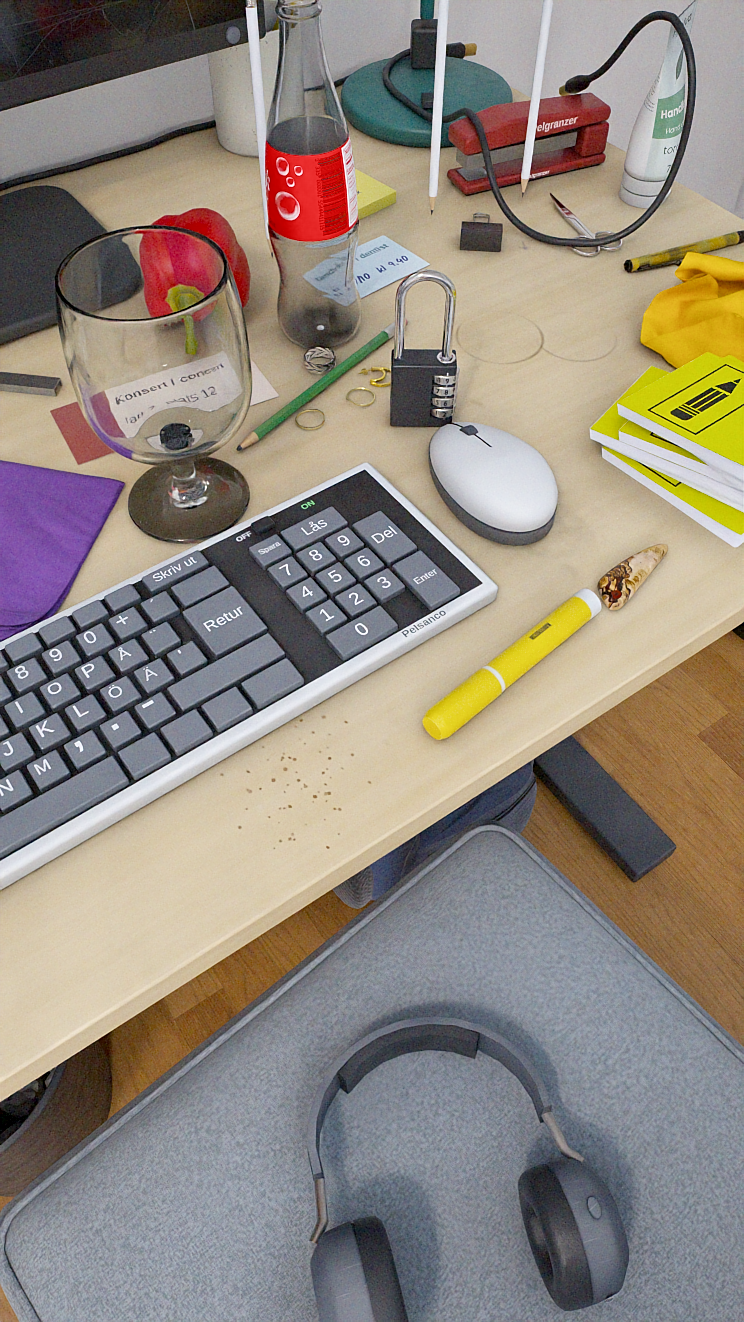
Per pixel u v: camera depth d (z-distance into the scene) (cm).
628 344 66.5
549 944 68.1
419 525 54.1
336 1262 50.7
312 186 56.1
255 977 113.0
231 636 48.8
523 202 77.8
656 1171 59.2
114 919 41.9
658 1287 55.2
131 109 87.3
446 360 57.4
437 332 67.3
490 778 47.3
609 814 121.3
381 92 85.1
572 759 126.1
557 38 109.7
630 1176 59.2
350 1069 60.3
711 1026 66.1
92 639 48.7
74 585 53.4
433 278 52.9
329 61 95.4
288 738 47.5
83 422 61.4
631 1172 59.3
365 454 59.7
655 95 69.9
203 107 91.2
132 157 82.3
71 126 85.3
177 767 44.9
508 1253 57.2
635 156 74.6
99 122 86.5
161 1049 108.1
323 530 53.2
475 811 101.9
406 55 89.8
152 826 44.6
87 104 84.8
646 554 53.9
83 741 45.1
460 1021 62.1
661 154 73.7
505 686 48.2
